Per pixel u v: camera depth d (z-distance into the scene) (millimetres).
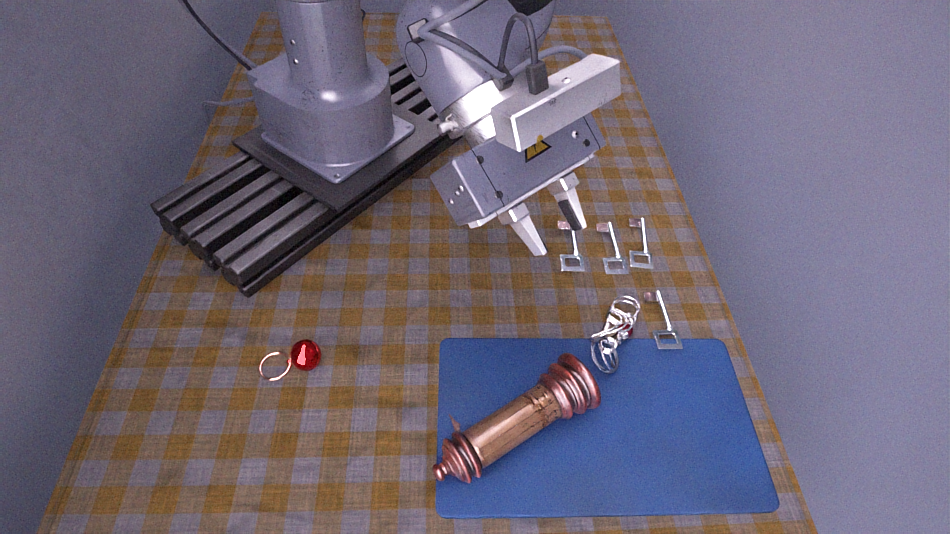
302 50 528
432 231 619
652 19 1112
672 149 1034
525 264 593
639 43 1188
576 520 427
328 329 531
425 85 419
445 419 472
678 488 441
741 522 429
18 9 465
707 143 897
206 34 866
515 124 332
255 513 420
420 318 543
